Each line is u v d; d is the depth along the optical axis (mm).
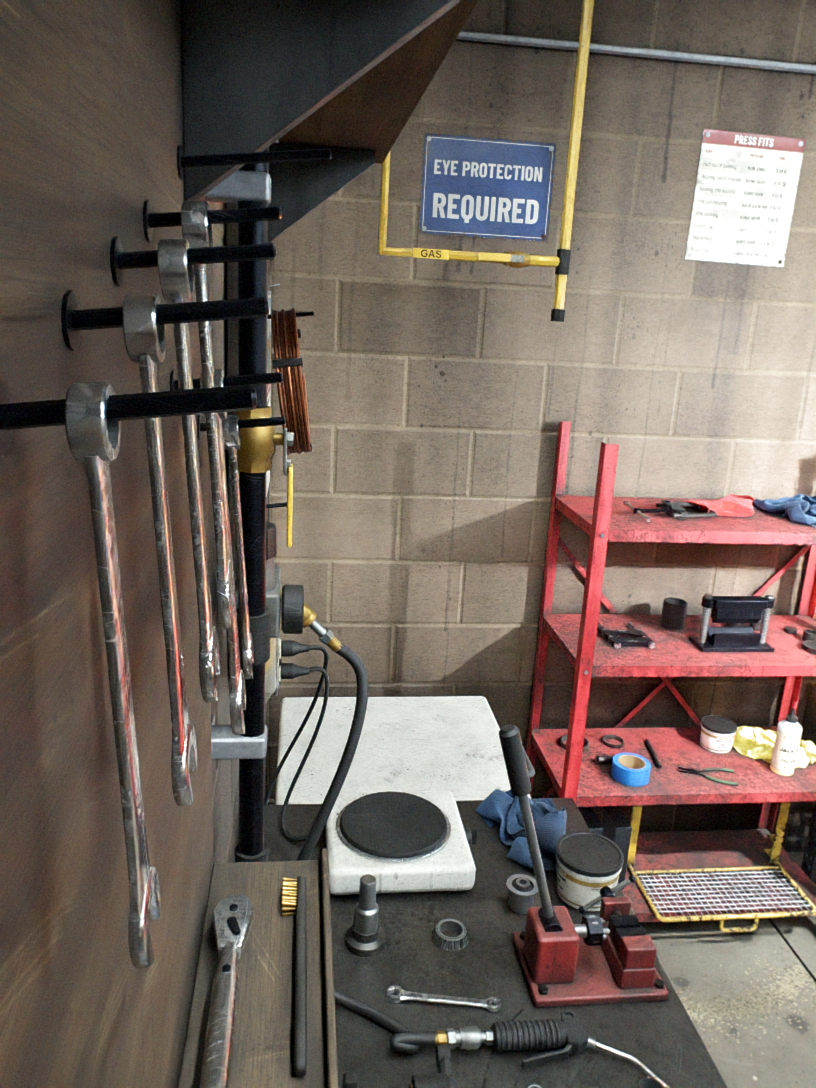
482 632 2656
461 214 2303
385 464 2471
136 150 355
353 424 2430
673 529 2198
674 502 2386
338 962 1233
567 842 1408
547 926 1185
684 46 2256
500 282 2367
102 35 293
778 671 2341
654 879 2669
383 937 1268
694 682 2802
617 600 2682
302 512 2481
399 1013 1150
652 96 2280
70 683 266
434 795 1554
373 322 2356
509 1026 1100
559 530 2568
